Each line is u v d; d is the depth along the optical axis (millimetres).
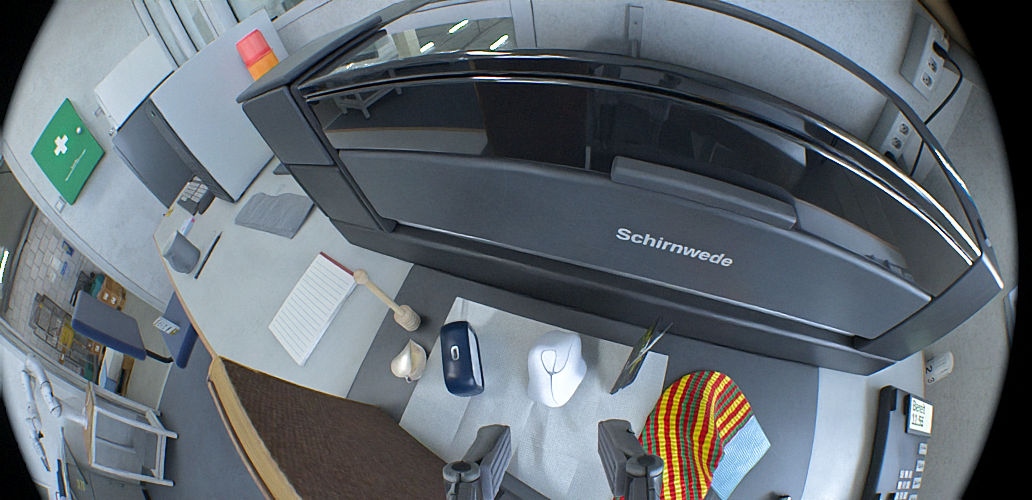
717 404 209
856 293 106
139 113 525
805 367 200
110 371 992
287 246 447
